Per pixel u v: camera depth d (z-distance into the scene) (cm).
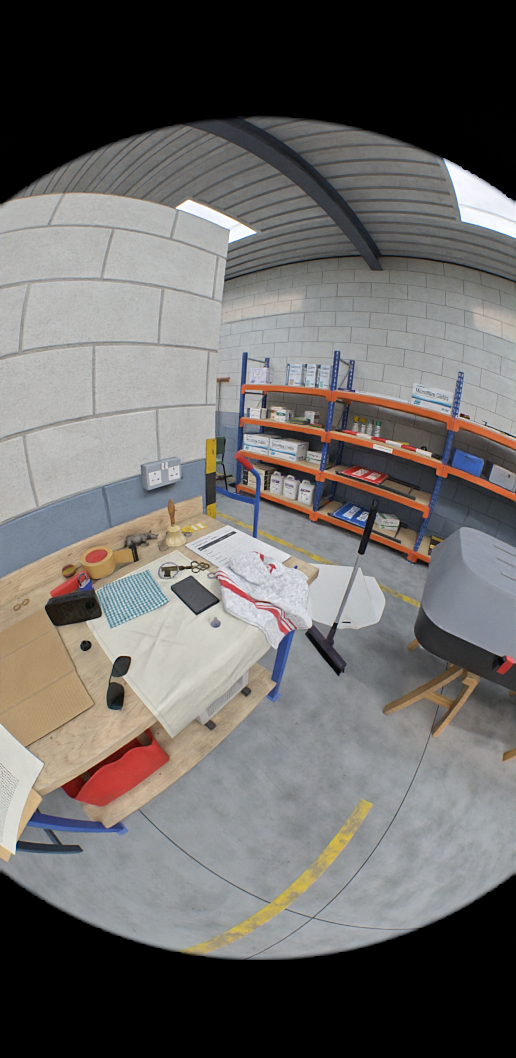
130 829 50.4
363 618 179.4
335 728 108.3
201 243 49.9
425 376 206.5
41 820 17.7
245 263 225.1
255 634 58.6
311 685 132.4
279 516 319.8
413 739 96.1
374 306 198.8
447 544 104.4
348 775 84.3
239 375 355.0
